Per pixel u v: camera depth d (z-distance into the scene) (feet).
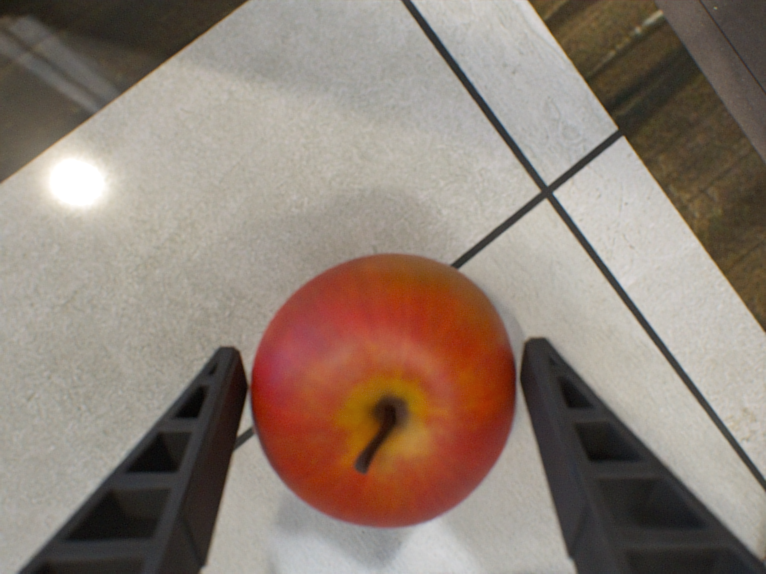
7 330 0.541
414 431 0.390
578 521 0.312
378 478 0.388
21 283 0.541
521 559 0.610
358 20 0.568
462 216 0.588
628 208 0.609
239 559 0.575
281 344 0.399
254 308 0.567
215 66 0.554
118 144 0.546
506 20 0.586
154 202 0.552
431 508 0.402
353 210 0.575
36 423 0.547
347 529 0.586
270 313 0.569
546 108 0.594
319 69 0.565
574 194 0.601
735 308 0.628
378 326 0.379
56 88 0.547
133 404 0.557
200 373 0.403
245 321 0.566
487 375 0.394
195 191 0.556
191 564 0.323
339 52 0.567
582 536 0.316
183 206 0.555
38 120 0.546
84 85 0.550
